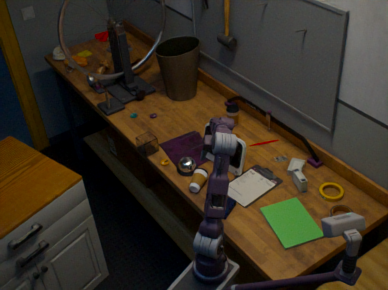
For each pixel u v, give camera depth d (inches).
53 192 94.62
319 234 75.88
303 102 87.12
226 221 79.80
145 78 117.34
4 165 102.15
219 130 64.17
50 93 148.69
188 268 68.91
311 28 78.19
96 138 146.22
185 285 66.67
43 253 96.69
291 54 84.67
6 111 175.66
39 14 135.20
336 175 86.63
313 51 79.89
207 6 100.25
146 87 112.42
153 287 113.04
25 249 92.51
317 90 82.82
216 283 66.51
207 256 64.59
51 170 99.85
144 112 106.04
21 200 93.45
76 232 102.17
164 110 106.14
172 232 115.31
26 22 134.20
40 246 93.94
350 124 80.41
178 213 119.99
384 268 76.36
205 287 66.22
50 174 98.89
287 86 90.08
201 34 106.54
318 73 80.97
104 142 144.42
